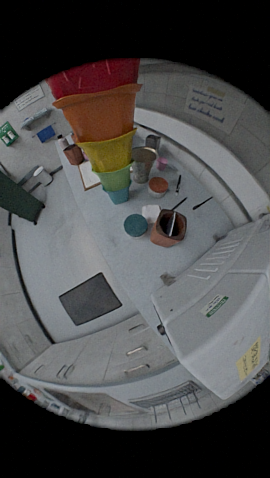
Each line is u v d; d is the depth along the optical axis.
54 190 1.449
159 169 0.371
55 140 0.961
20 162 0.826
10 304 0.662
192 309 0.113
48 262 1.198
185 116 0.175
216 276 0.142
